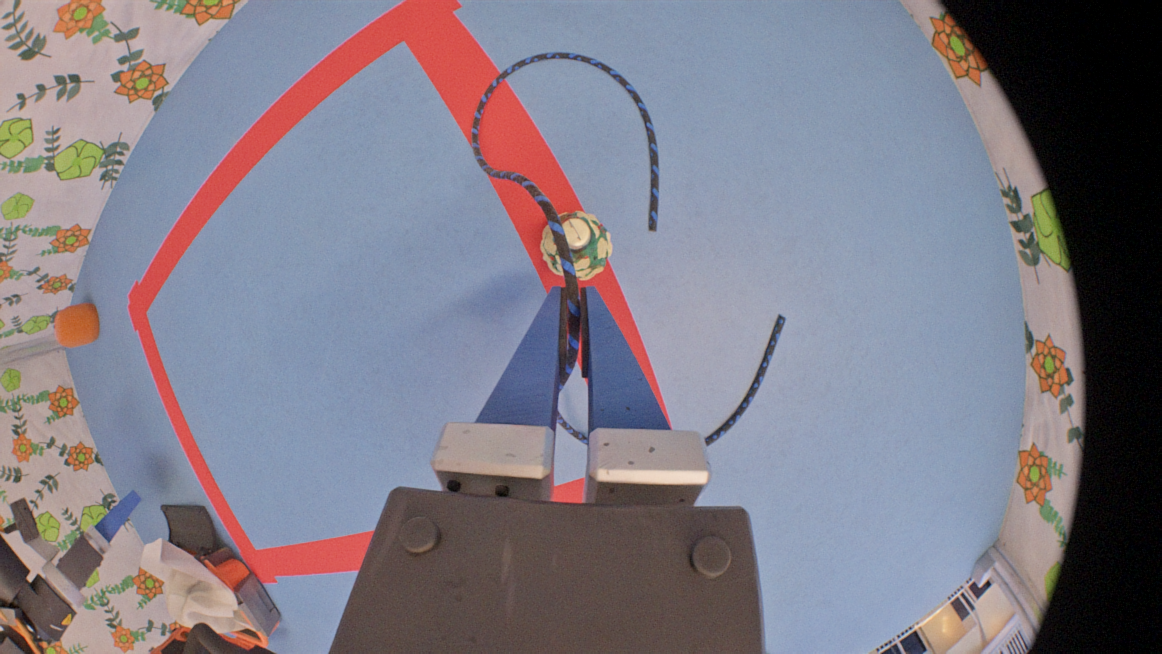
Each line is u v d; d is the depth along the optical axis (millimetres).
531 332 101
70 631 320
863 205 120
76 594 187
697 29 121
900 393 138
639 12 129
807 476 179
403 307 232
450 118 188
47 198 220
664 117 152
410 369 243
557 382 98
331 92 201
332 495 300
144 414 389
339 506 301
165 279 304
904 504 148
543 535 51
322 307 251
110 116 206
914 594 147
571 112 168
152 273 310
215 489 365
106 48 121
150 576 539
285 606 395
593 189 179
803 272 151
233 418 317
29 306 335
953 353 107
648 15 128
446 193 203
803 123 120
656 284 184
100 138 222
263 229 249
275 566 369
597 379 81
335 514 306
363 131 205
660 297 185
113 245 332
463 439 69
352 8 173
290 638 426
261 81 211
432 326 230
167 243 290
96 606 399
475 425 71
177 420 357
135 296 332
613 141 166
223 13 183
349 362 256
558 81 163
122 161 283
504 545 51
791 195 140
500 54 165
